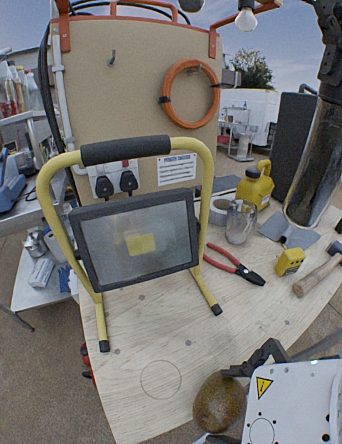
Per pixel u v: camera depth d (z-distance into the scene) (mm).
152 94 422
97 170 431
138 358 242
